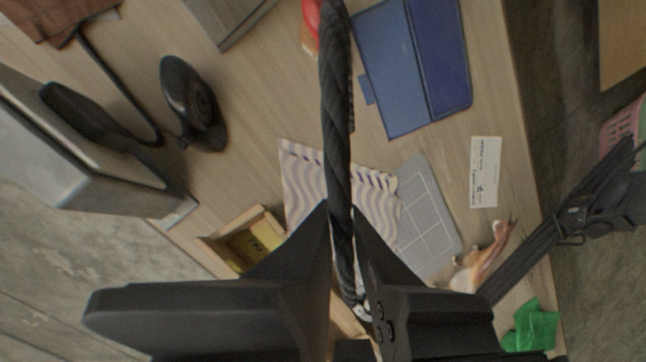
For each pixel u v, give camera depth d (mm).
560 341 675
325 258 84
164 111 255
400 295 57
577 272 1675
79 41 216
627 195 317
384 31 269
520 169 400
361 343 59
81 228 834
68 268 875
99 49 224
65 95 182
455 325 61
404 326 57
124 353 1069
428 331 57
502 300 532
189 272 992
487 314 61
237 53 250
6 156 172
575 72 1057
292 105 281
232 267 302
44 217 796
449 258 439
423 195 371
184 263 972
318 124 296
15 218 778
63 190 188
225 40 234
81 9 208
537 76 1021
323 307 85
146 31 227
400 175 348
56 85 179
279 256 64
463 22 290
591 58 1049
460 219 411
